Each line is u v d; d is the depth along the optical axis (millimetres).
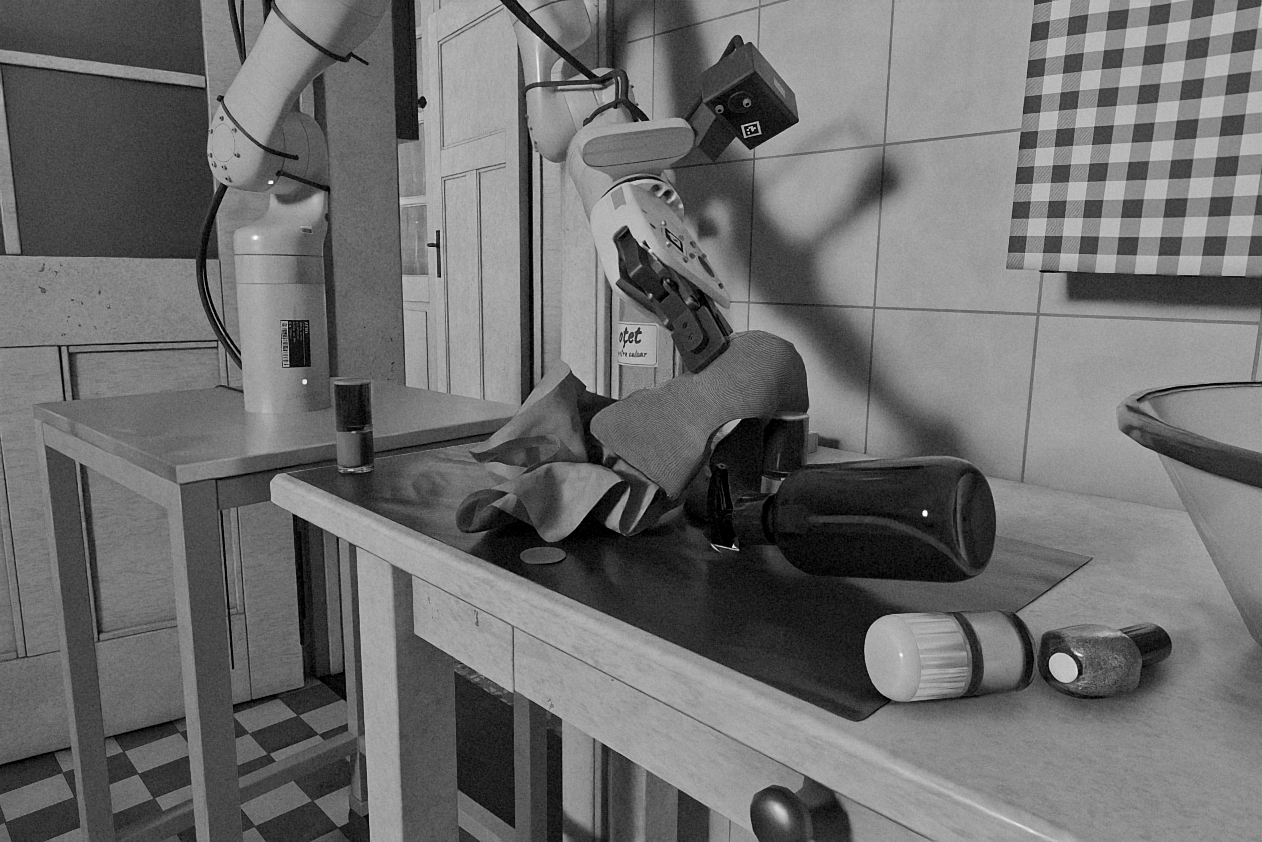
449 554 505
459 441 869
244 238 879
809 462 760
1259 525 294
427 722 707
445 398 1031
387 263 1892
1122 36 538
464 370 3815
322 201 912
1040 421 694
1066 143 566
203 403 971
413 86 2041
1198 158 516
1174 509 631
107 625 1622
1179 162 522
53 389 1505
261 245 876
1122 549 525
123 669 1637
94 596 1602
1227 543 326
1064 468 685
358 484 659
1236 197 504
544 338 3238
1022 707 331
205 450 720
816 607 426
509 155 3231
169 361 1615
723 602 431
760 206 871
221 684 711
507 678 591
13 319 1456
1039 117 576
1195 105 514
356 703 1291
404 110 2032
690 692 363
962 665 320
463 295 3750
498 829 1088
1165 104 525
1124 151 543
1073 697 339
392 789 703
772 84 614
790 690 340
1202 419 449
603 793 1175
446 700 718
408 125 2045
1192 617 421
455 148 3648
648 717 485
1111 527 572
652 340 846
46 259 1470
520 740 1011
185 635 695
